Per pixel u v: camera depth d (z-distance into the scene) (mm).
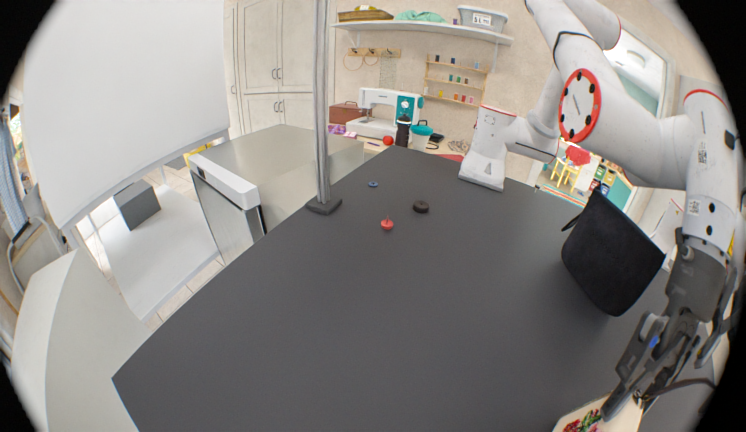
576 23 134
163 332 248
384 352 273
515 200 604
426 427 197
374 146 1261
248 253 395
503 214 539
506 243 450
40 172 221
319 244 425
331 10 1324
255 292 332
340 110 1575
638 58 842
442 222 496
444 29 1030
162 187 1939
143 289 978
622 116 103
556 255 423
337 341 283
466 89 1316
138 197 1367
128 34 360
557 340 267
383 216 502
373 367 257
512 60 1053
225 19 1671
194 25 617
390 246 430
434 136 1456
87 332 288
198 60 746
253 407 201
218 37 767
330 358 263
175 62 647
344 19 1165
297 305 322
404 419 206
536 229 497
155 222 1472
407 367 257
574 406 177
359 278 368
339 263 391
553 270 387
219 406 192
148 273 1075
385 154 793
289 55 1702
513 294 345
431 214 517
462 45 1151
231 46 1857
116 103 481
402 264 396
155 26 452
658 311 250
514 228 494
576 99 143
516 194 635
